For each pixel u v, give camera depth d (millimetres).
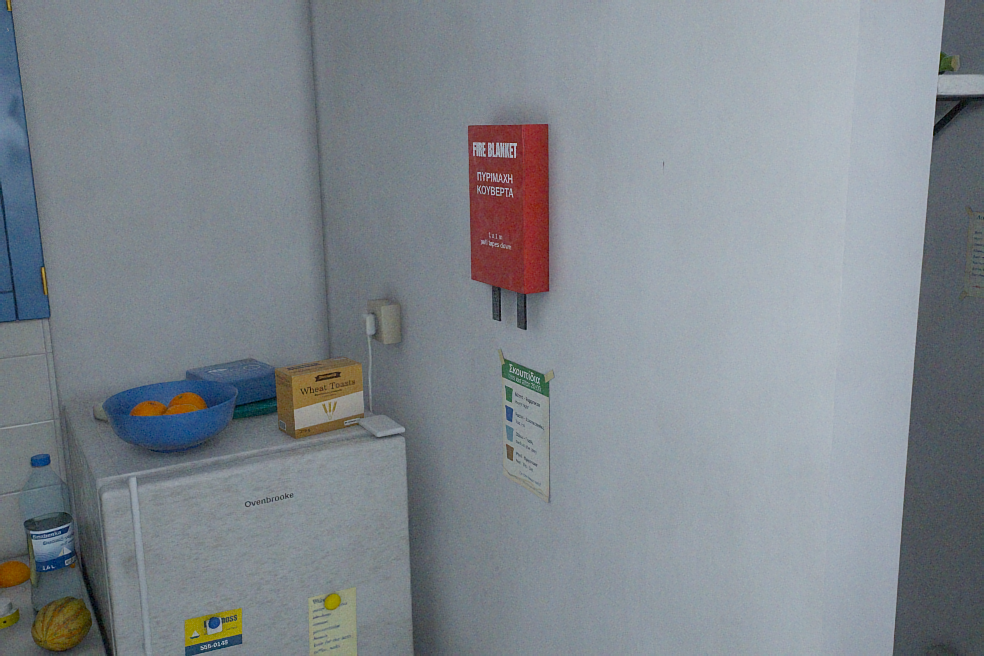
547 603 1560
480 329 1653
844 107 927
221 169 2182
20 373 2044
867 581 1060
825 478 1004
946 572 2539
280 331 2318
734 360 1103
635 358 1269
